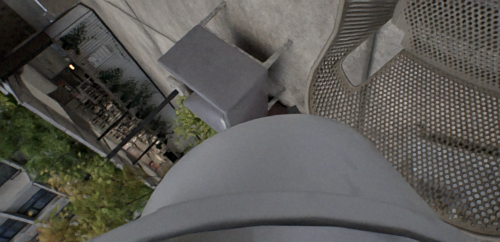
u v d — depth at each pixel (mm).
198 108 2403
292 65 2126
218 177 53
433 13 666
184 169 66
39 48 5561
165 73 5730
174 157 10116
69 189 2494
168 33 3620
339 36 682
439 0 635
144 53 5673
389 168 54
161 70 5783
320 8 1500
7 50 5693
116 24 5430
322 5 1474
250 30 2164
